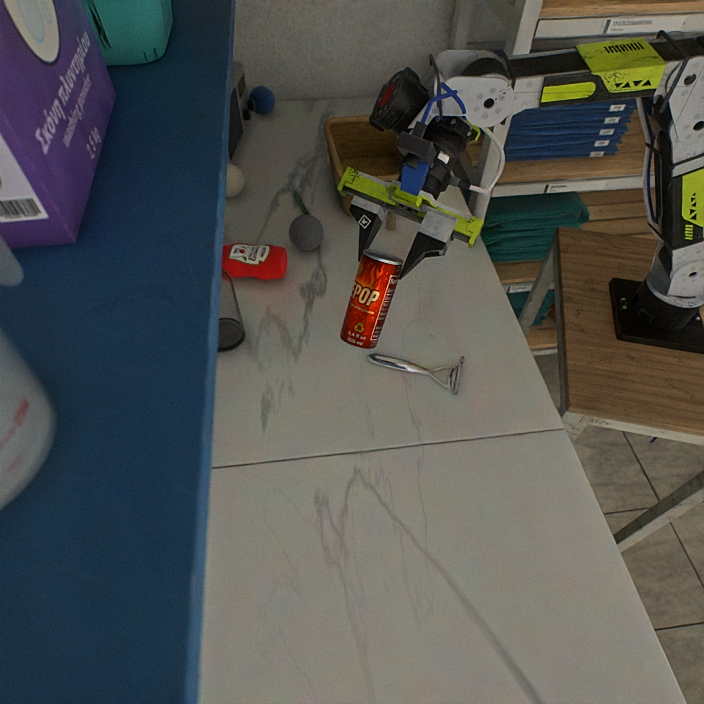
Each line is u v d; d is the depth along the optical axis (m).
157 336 0.309
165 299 0.328
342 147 1.163
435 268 0.964
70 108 0.383
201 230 0.373
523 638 0.577
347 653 0.567
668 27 0.955
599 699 0.542
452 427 0.748
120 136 0.455
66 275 0.342
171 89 0.512
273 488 0.687
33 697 0.195
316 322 0.876
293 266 0.965
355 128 1.138
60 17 0.385
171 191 0.403
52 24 0.368
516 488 0.689
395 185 0.587
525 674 0.555
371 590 0.608
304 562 0.627
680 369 0.797
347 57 1.323
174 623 0.211
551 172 1.213
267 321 0.877
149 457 0.259
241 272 0.911
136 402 0.279
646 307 0.819
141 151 0.439
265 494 0.682
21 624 0.211
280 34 1.260
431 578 0.617
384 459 0.715
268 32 1.253
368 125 1.139
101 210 0.387
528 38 0.944
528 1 0.894
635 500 1.604
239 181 1.065
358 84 1.383
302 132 1.275
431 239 0.588
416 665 0.560
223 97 0.502
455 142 0.586
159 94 0.506
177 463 0.257
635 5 0.928
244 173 1.159
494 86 0.525
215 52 0.569
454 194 1.113
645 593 1.434
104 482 0.250
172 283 0.338
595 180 1.225
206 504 0.258
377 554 0.634
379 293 0.607
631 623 0.587
